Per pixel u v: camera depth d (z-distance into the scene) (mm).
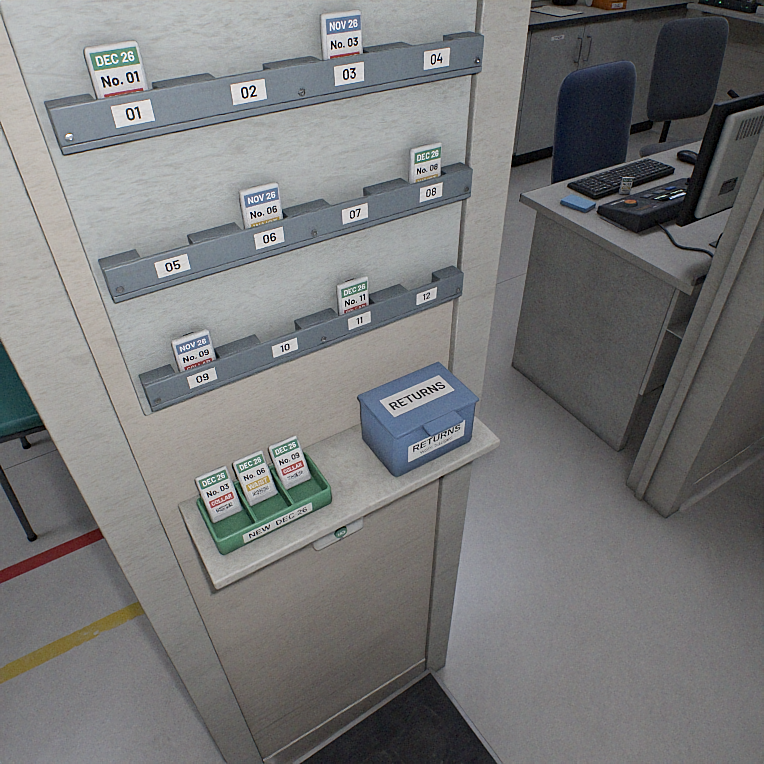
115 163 503
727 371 1605
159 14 460
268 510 761
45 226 511
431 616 1401
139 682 1617
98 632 1723
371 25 553
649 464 1956
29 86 441
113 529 728
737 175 1662
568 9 3905
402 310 750
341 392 826
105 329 592
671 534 1954
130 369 621
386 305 731
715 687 1591
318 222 614
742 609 1755
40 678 1624
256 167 572
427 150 646
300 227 606
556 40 3730
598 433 2275
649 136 4662
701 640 1688
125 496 709
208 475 735
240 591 960
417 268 757
